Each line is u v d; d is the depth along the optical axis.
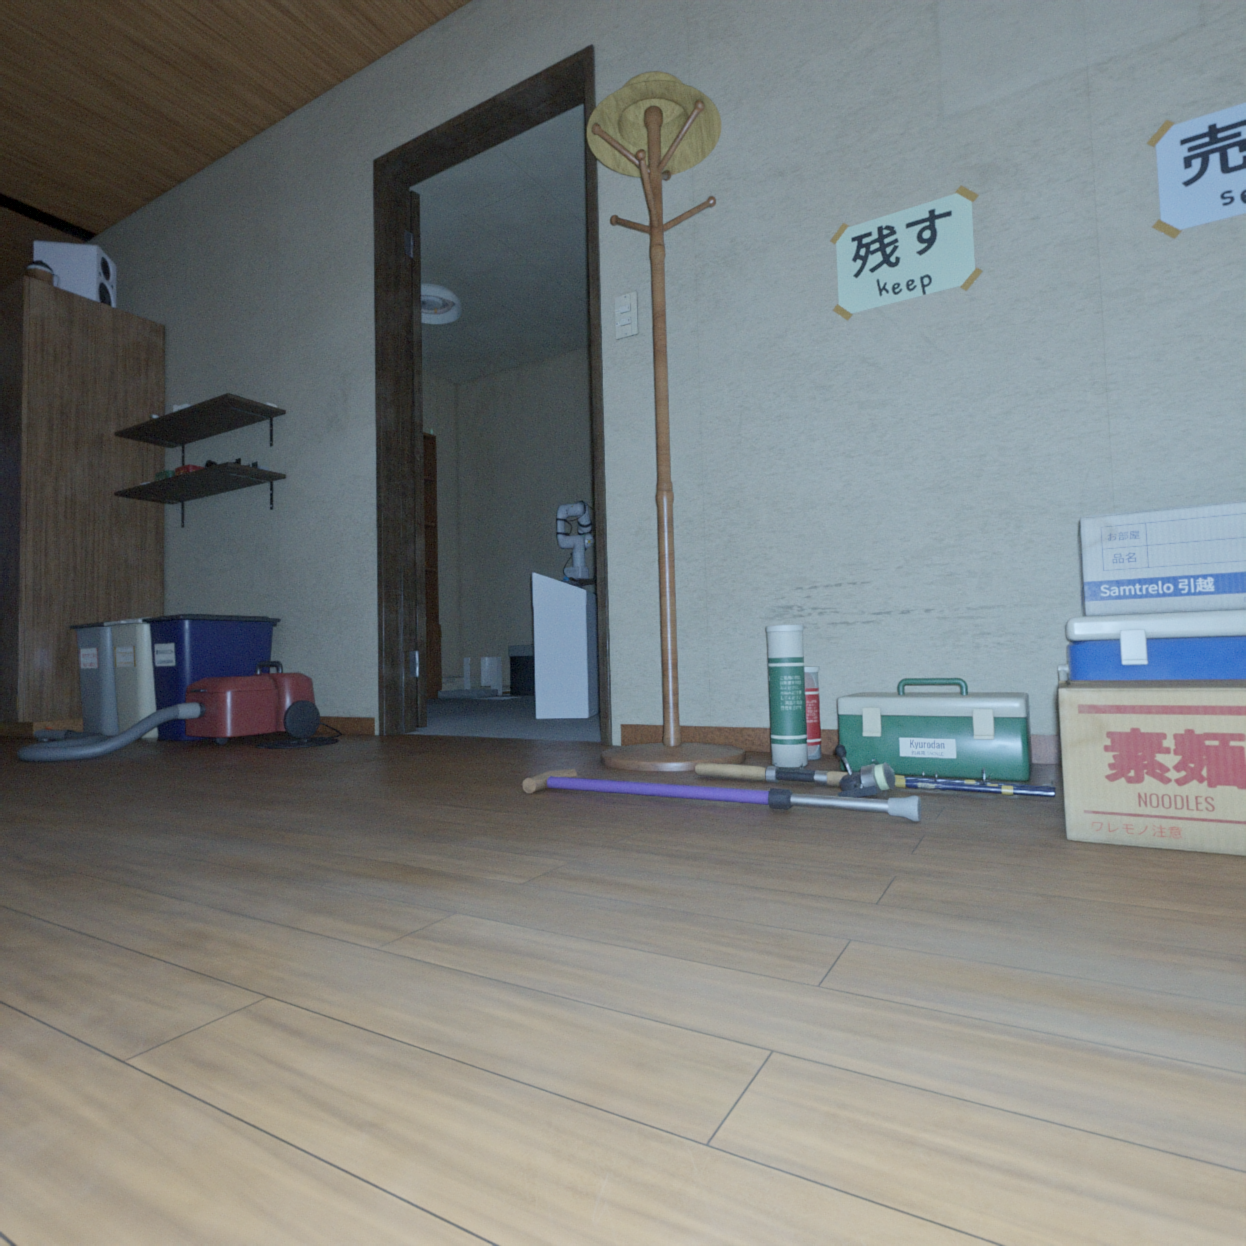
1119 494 1.504
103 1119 0.411
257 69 2.721
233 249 3.120
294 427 2.875
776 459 1.877
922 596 1.690
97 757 2.143
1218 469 1.424
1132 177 1.509
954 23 1.692
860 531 1.765
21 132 3.006
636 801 1.272
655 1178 0.353
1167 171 1.479
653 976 0.575
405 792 1.423
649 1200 0.338
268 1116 0.410
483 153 3.205
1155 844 0.895
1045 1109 0.397
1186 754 0.882
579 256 4.048
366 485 2.655
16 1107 0.425
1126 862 0.840
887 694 1.576
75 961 0.637
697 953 0.617
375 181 2.661
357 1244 0.317
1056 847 0.910
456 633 5.711
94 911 0.768
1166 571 1.211
